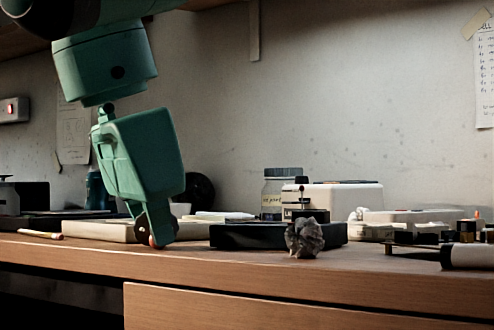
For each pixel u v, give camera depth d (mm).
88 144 1867
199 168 1592
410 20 1243
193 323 712
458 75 1182
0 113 2108
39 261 893
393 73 1266
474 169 1163
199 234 921
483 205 1152
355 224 935
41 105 2024
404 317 554
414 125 1238
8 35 1799
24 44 1920
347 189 1104
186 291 719
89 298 858
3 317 1411
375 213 1007
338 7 1345
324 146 1366
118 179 805
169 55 1660
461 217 1038
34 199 1820
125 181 774
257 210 1478
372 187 1128
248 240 776
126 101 1765
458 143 1182
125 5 677
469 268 559
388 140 1273
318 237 670
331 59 1356
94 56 752
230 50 1531
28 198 1812
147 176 707
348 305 607
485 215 1149
